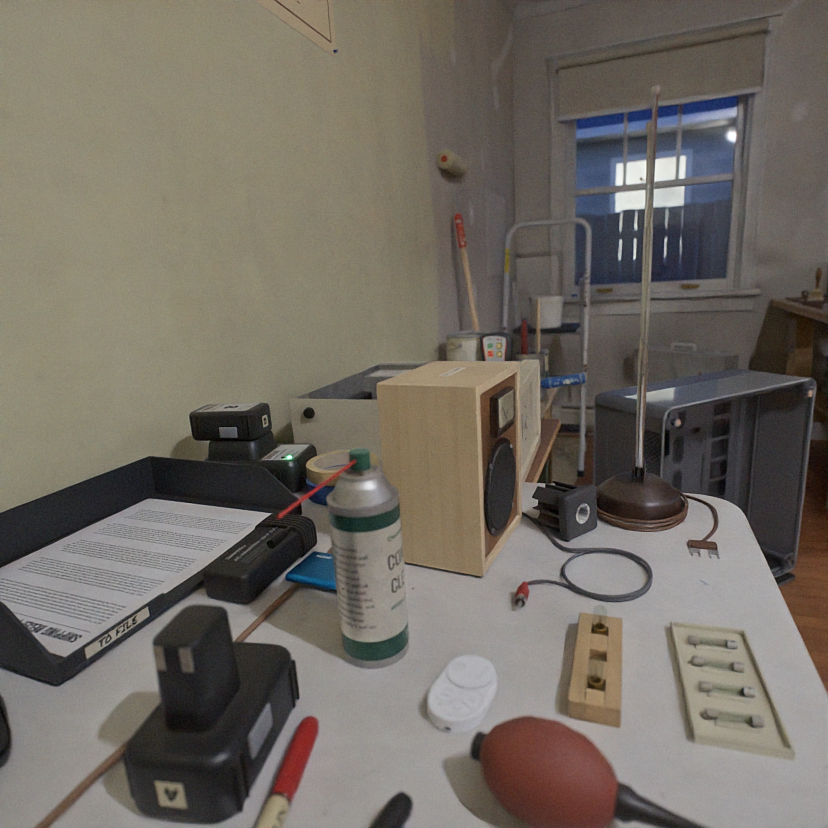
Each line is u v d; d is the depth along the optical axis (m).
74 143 0.701
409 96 1.744
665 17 2.918
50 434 0.682
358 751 0.347
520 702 0.378
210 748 0.303
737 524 0.609
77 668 0.430
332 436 0.995
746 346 3.159
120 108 0.762
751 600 0.474
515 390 0.603
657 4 2.916
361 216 1.456
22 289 0.646
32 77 0.650
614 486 0.651
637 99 3.008
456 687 0.380
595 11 3.016
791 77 2.802
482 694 0.373
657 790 0.309
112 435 0.765
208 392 0.939
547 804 0.273
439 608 0.490
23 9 0.638
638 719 0.358
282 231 1.126
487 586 0.520
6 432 0.633
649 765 0.325
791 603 1.692
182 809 0.303
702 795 0.305
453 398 0.499
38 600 0.528
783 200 2.936
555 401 3.565
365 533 0.393
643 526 0.605
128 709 0.394
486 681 0.382
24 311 0.648
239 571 0.514
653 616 0.461
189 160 0.884
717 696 0.367
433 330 2.025
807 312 2.415
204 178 0.916
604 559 0.554
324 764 0.339
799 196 2.908
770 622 0.444
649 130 0.620
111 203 0.753
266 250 1.078
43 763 0.353
